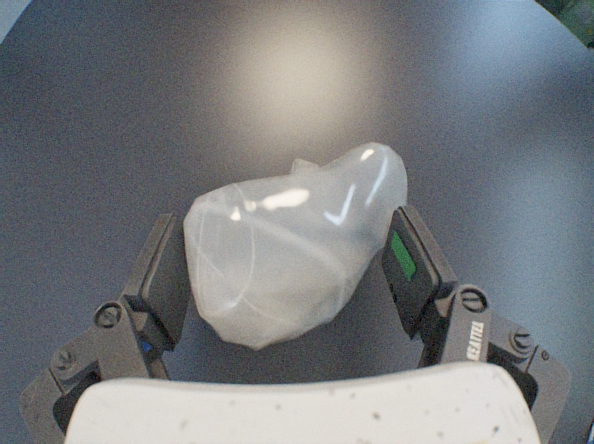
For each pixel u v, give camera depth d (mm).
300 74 175
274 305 153
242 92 170
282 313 152
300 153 166
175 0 181
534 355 56
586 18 607
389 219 165
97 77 165
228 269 154
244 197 160
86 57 167
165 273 83
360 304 156
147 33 173
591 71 244
